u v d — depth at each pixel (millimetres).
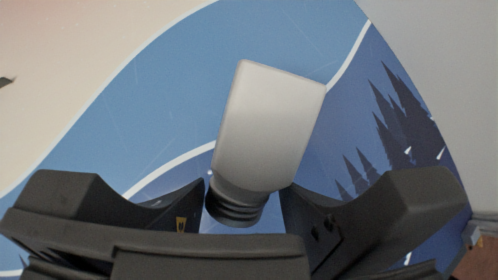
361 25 342
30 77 257
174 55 290
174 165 266
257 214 137
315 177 285
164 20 298
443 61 264
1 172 228
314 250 81
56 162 245
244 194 125
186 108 280
